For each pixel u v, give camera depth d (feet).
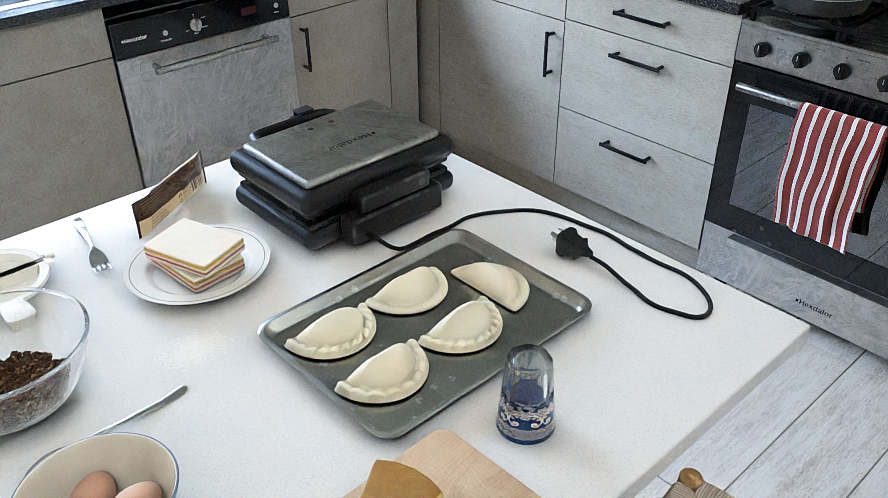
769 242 7.806
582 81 8.879
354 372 3.177
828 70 6.805
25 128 7.612
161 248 3.715
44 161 7.852
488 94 10.055
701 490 3.769
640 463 2.874
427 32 10.460
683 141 8.208
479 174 4.640
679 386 3.193
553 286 3.681
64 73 7.652
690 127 8.086
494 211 4.267
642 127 8.518
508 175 10.648
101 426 3.049
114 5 8.184
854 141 6.626
